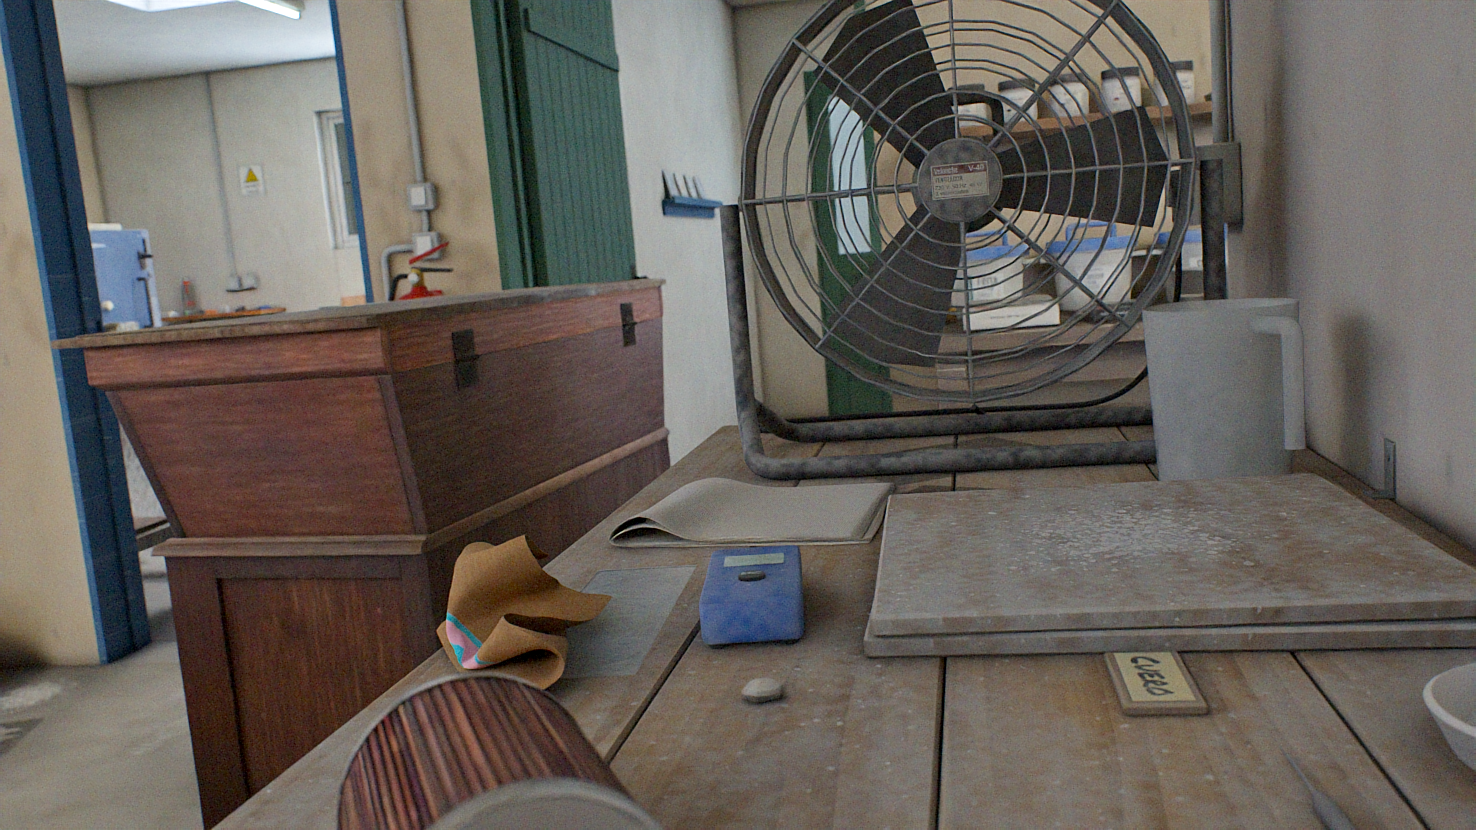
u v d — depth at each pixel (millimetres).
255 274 8225
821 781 491
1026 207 1155
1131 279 2994
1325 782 456
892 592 661
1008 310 2493
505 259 3282
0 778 2864
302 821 496
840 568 810
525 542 684
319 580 1832
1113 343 1134
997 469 1099
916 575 690
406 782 337
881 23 1119
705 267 6236
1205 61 2894
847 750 519
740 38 7413
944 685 618
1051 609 610
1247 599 599
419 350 1764
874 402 7579
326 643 1845
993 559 710
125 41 6951
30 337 3582
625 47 4977
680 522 935
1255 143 1229
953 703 561
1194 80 2904
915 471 1108
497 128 3269
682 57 5998
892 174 3063
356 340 1686
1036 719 535
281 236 8151
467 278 3310
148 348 1792
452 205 3288
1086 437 1226
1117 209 1098
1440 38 748
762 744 533
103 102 8250
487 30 3242
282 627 1865
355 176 3327
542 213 3461
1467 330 731
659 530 957
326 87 7945
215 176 8177
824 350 1205
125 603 3784
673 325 5498
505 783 313
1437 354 781
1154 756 489
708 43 6646
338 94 7936
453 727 356
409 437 1730
